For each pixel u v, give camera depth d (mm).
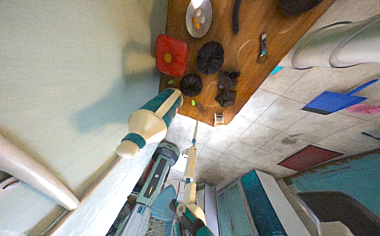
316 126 1254
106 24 181
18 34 119
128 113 326
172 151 1760
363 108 1085
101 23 174
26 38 122
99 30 174
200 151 1900
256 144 1561
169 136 1815
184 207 108
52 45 136
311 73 987
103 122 243
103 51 188
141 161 781
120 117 295
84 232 424
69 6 141
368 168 1306
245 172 2009
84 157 235
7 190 155
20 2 117
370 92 1026
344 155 1412
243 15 319
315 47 476
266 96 1146
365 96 1045
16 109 132
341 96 1058
